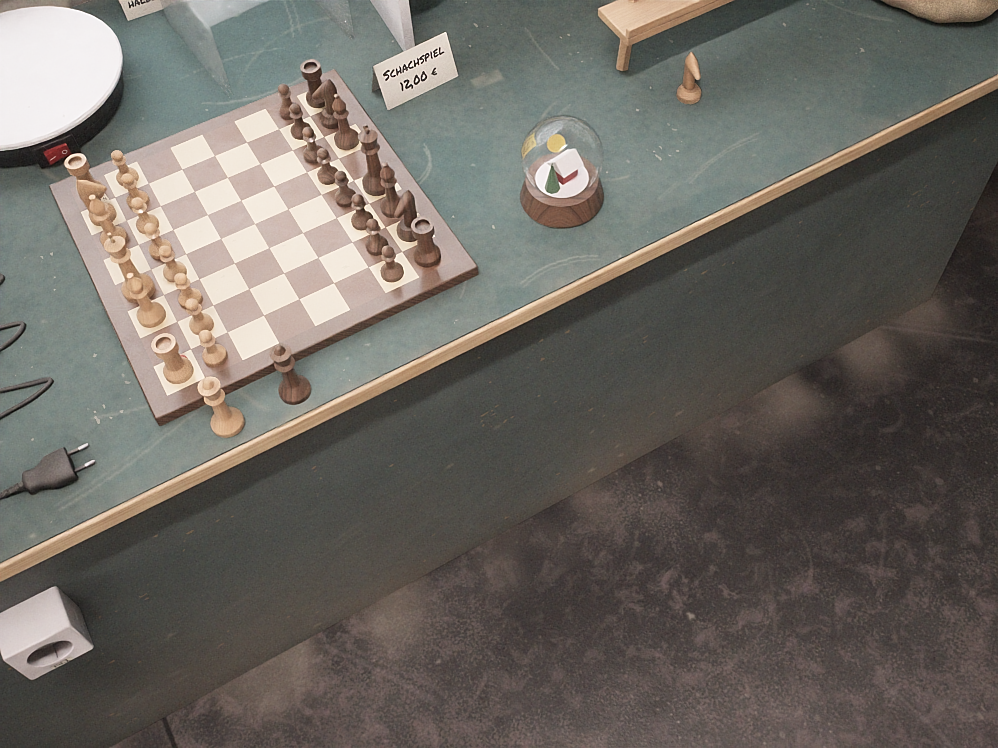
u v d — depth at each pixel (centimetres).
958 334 155.7
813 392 151.3
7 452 93.1
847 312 146.3
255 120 112.4
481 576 138.3
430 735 127.6
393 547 127.6
